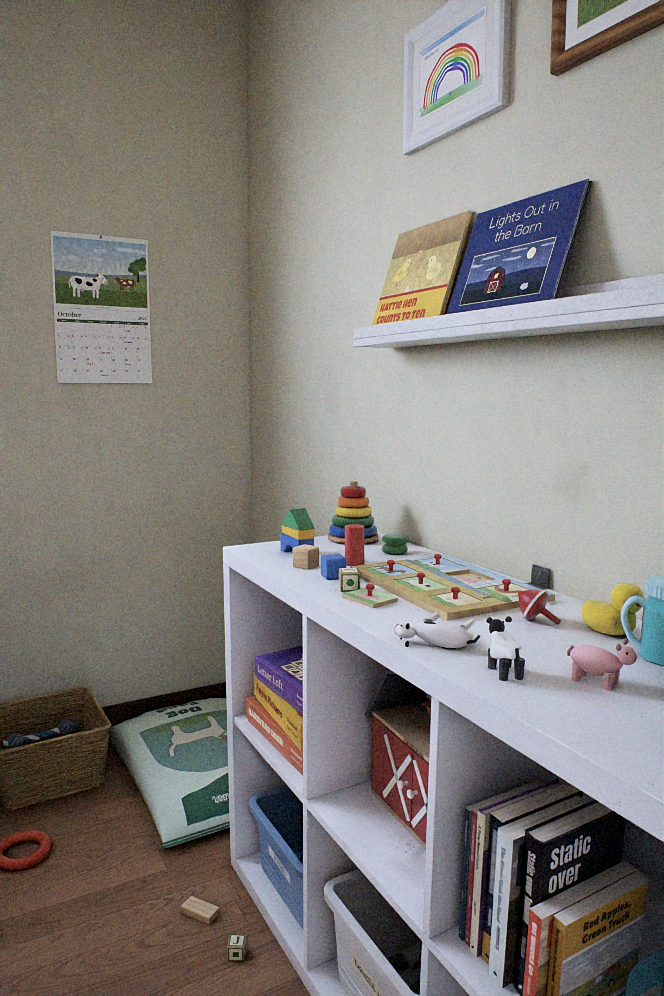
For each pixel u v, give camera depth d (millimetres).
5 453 1943
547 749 663
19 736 1953
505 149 1175
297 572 1259
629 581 1020
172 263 2094
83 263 1967
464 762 859
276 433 2111
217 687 2366
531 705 726
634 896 777
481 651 879
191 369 2171
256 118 2076
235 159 2140
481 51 1189
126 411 2092
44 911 1422
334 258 1722
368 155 1551
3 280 1875
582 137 1031
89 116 1918
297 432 1981
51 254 1922
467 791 869
